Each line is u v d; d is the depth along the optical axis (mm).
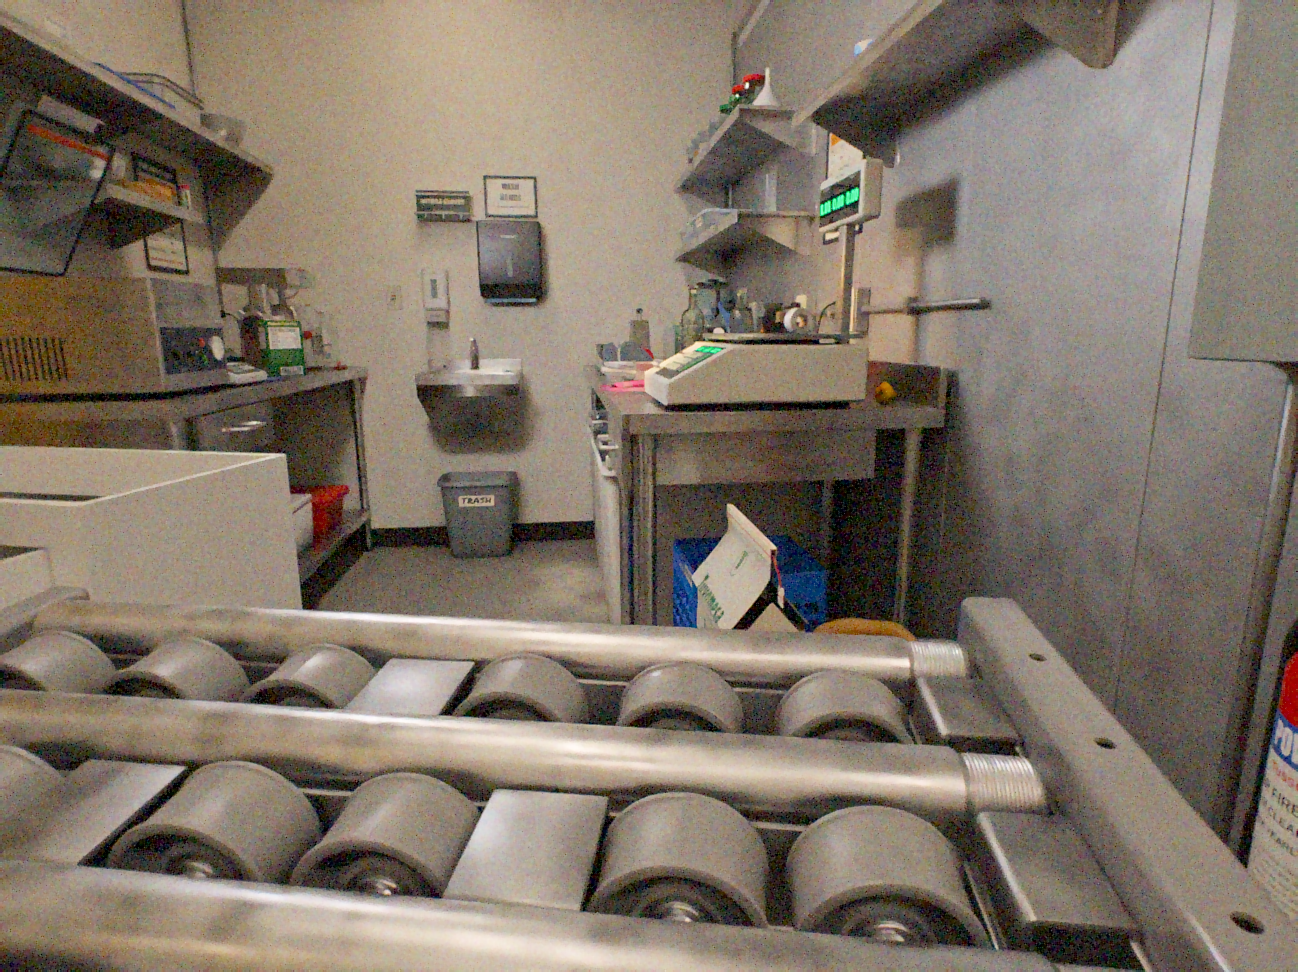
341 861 442
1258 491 882
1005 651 569
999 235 1379
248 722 522
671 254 3525
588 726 513
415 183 3305
